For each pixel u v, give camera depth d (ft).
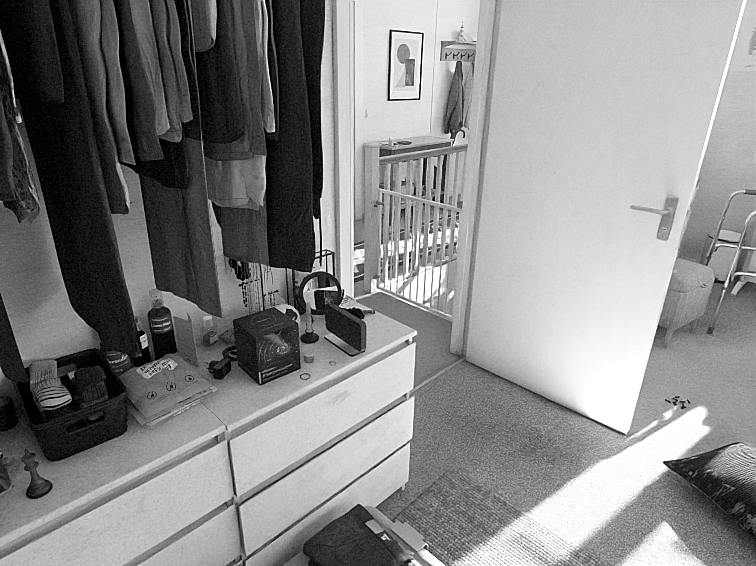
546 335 7.911
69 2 2.486
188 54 2.692
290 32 3.154
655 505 6.284
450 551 5.619
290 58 3.223
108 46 2.366
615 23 6.038
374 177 10.907
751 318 11.092
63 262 3.555
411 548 5.076
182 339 4.703
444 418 7.766
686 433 7.540
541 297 7.784
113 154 2.659
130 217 4.300
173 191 3.483
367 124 16.583
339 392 4.849
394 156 11.249
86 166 2.639
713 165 12.965
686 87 5.719
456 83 18.515
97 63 2.470
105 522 3.490
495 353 8.726
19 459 3.612
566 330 7.641
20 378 2.688
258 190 3.433
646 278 6.610
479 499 6.301
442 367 9.056
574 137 6.753
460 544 5.704
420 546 4.971
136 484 3.669
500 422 7.701
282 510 4.725
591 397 7.662
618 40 6.066
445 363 9.204
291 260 3.848
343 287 6.311
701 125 5.720
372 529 4.910
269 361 4.471
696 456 6.724
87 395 3.682
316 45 3.194
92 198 2.722
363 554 4.676
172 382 4.198
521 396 8.319
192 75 2.745
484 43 7.358
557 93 6.748
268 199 3.866
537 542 5.744
